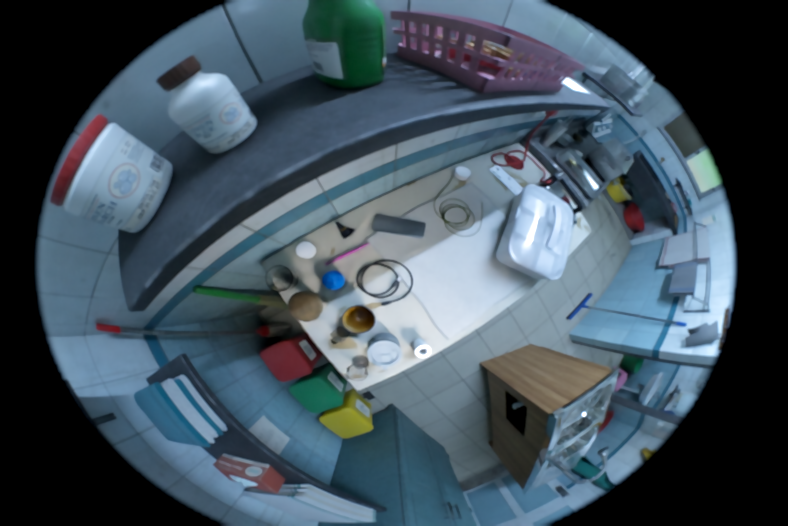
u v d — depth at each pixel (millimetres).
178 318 578
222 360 760
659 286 724
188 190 109
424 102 120
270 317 1382
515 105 129
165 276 110
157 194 97
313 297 475
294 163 110
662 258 787
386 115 117
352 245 644
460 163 693
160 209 107
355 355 594
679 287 419
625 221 1493
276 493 189
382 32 61
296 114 118
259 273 730
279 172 109
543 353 1105
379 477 500
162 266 101
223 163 112
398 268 633
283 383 1044
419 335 605
